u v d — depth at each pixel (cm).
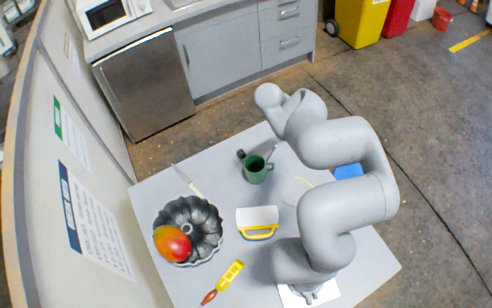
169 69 188.2
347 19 253.7
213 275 94.3
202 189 114.1
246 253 98.2
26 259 35.0
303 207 41.8
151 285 101.9
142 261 109.2
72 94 114.9
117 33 160.2
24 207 42.2
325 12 297.9
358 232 98.2
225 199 110.9
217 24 184.8
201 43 190.2
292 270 53.8
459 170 184.2
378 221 42.0
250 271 94.3
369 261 91.4
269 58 232.2
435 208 170.5
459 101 224.7
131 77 176.6
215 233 102.4
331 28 278.3
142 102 196.2
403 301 139.1
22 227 38.5
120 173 153.1
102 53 152.5
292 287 87.6
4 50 141.3
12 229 35.7
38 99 71.2
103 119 169.3
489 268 135.5
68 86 112.1
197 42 188.0
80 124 111.6
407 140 205.0
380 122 217.0
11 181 41.4
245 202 109.5
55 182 64.2
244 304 87.7
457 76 245.3
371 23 245.0
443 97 228.6
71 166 81.5
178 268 96.4
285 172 115.4
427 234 161.1
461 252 148.4
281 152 120.9
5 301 145.4
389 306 139.2
